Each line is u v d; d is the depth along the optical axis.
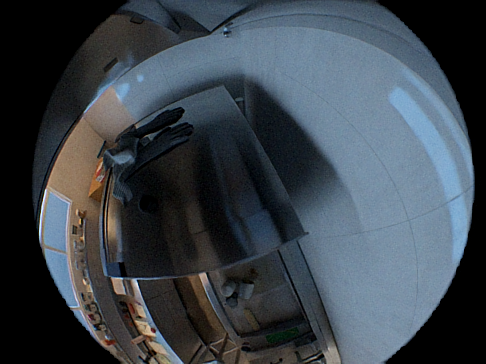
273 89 0.427
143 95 0.450
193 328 0.925
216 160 0.308
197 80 0.557
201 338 0.909
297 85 0.294
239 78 0.647
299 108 0.344
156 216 0.247
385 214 0.166
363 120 0.164
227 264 0.205
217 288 0.787
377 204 0.186
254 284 0.738
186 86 0.560
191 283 1.431
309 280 0.696
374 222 0.199
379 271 0.168
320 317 0.525
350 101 0.171
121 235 0.218
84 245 0.370
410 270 0.071
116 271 0.156
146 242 0.218
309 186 0.471
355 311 0.229
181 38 0.268
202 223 0.242
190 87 0.578
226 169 0.295
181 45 0.314
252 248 0.220
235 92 0.737
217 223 0.242
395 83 0.060
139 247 0.210
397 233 0.131
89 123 0.649
